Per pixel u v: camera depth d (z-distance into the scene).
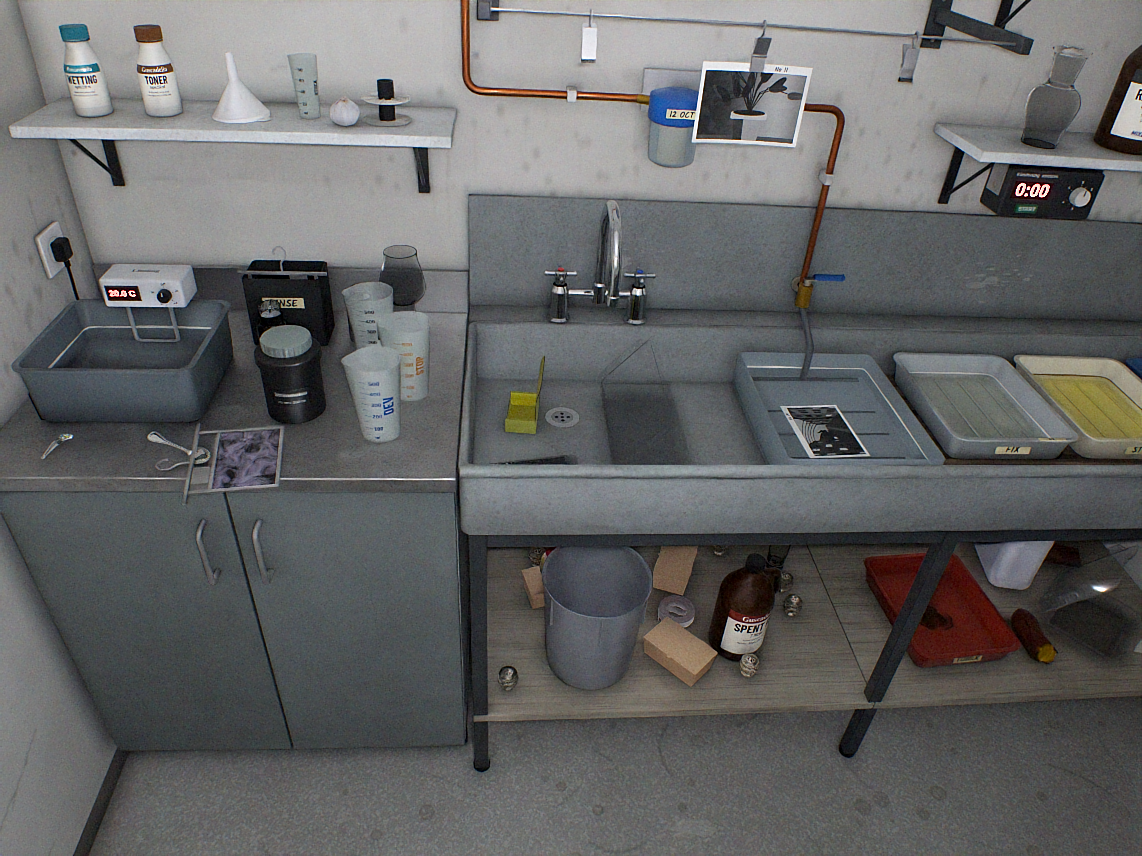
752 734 1.968
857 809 1.820
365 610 1.508
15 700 1.382
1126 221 1.774
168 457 1.306
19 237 1.391
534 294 1.763
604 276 1.681
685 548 2.098
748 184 1.665
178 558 1.396
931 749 1.959
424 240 1.686
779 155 1.632
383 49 1.460
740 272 1.768
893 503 1.413
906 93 1.574
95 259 1.653
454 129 1.463
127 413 1.360
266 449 1.315
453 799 1.785
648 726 1.970
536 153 1.595
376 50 1.460
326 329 1.607
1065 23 1.512
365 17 1.426
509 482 1.319
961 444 1.552
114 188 1.570
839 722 2.010
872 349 1.811
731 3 1.456
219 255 1.670
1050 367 1.842
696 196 1.672
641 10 1.453
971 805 1.840
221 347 1.484
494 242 1.685
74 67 1.310
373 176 1.598
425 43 1.459
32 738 1.433
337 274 1.700
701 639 1.924
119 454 1.304
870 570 2.063
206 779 1.782
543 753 1.893
